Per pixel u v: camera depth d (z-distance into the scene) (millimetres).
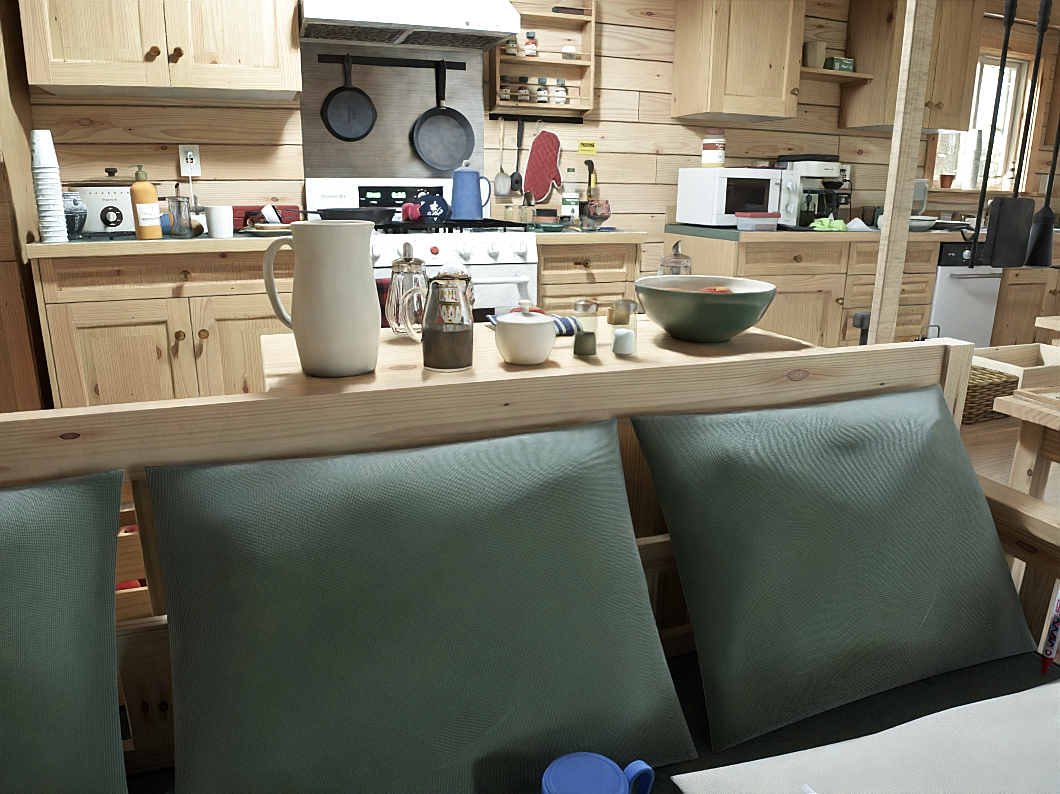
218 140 2805
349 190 2949
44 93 2561
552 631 775
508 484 824
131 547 970
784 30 3167
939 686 963
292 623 702
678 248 1426
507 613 761
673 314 1216
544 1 3090
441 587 741
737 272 3101
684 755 833
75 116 2615
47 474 773
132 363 2383
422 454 834
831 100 3710
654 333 1344
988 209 4120
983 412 1533
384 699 704
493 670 741
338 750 686
